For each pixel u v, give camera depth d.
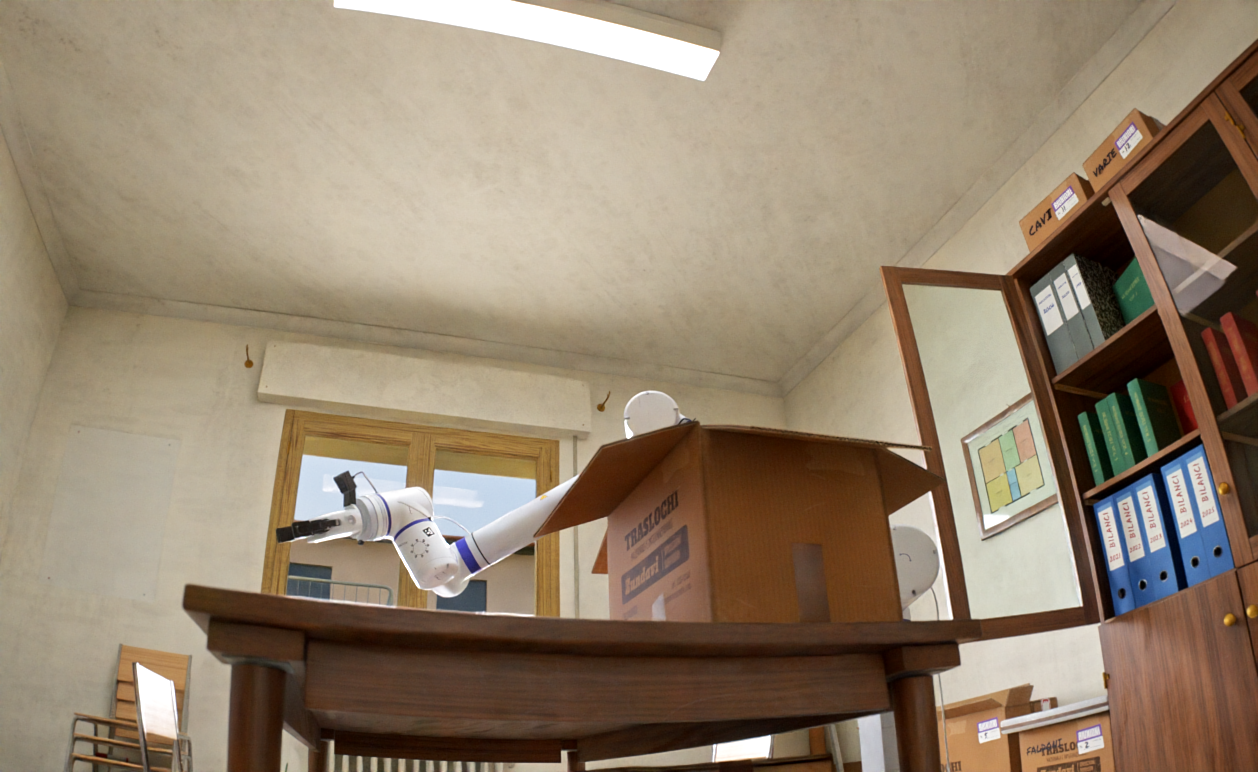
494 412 3.946
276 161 2.881
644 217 3.325
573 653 0.837
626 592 1.260
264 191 3.027
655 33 2.368
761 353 4.372
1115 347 2.059
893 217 3.339
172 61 2.354
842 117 2.812
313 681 0.737
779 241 3.490
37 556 2.926
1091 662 2.306
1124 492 1.949
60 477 3.123
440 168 3.002
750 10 2.380
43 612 2.833
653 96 2.721
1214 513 1.625
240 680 0.698
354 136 2.808
